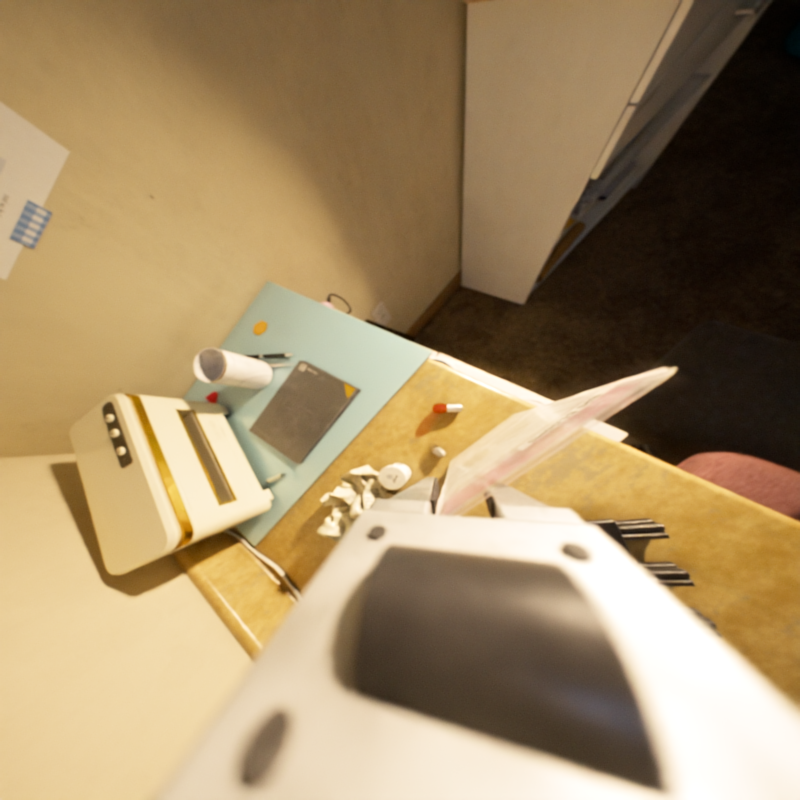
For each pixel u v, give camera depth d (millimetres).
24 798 165
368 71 345
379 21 318
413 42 358
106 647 244
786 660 208
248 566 383
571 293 916
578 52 352
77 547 308
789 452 694
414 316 982
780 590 213
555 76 384
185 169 291
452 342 1050
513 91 423
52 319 301
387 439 349
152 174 277
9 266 254
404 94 397
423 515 75
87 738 195
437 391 331
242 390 446
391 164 466
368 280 647
